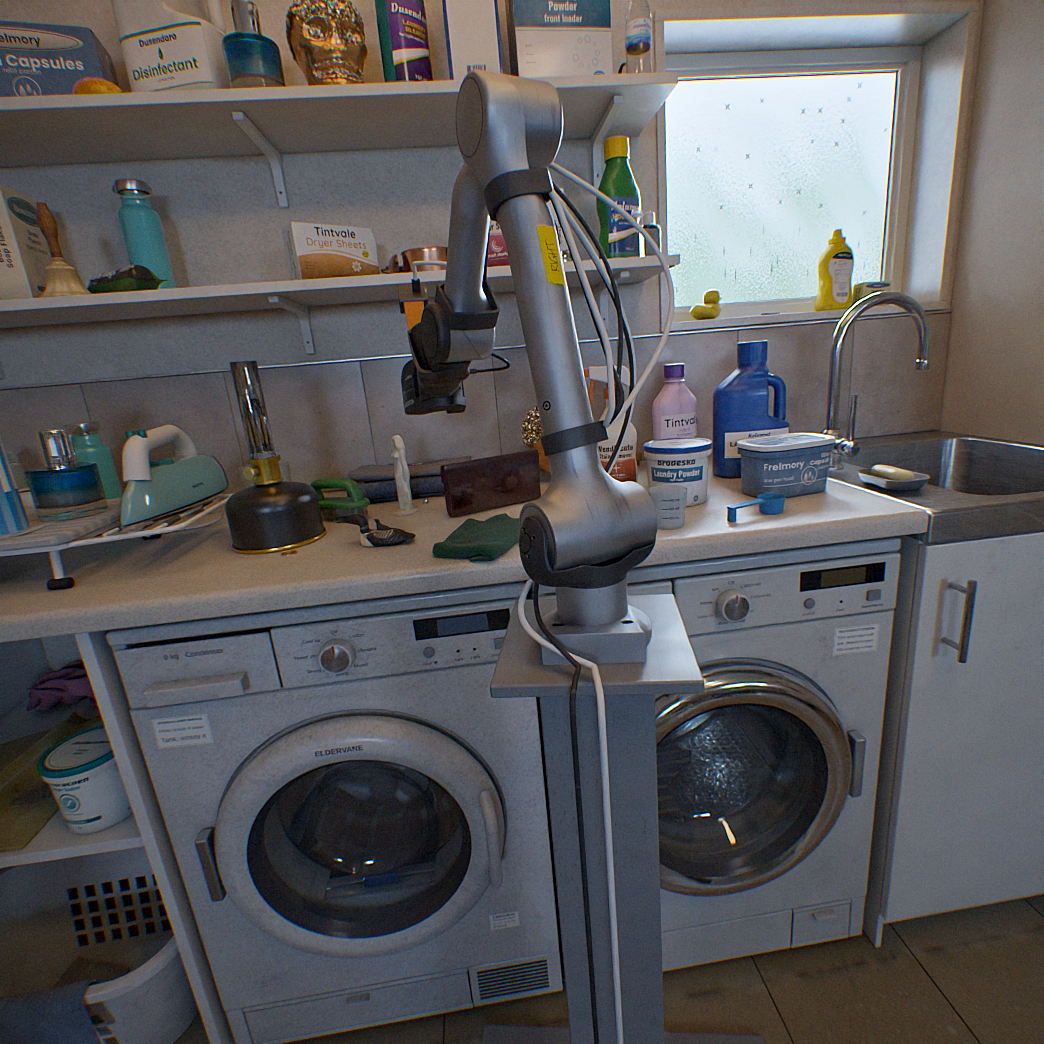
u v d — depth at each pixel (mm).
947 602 910
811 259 1529
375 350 1317
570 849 543
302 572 821
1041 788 1040
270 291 1035
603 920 564
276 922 906
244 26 951
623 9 1199
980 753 1000
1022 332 1270
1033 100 1192
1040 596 928
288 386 1306
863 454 1406
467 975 1043
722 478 1180
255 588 777
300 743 837
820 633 937
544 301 471
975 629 930
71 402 1262
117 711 824
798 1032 999
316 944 924
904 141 1452
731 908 1073
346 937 936
